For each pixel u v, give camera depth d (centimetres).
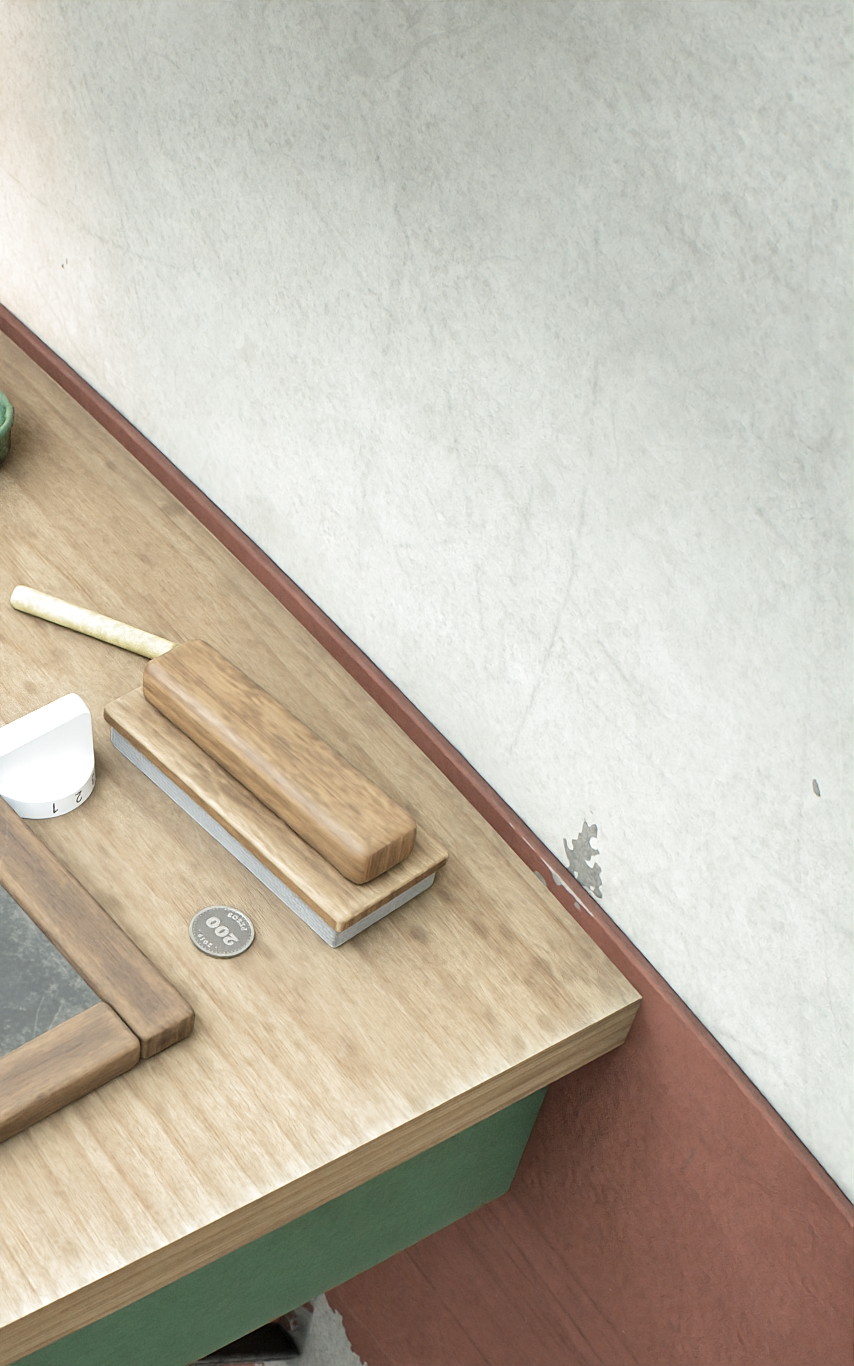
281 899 66.1
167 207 69.5
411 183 55.0
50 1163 60.0
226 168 64.2
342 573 71.2
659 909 61.6
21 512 79.1
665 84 42.5
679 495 51.0
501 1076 62.2
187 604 75.4
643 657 56.3
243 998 63.7
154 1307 68.5
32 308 85.1
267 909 65.9
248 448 73.2
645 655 56.2
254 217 64.3
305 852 64.8
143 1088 61.6
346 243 60.0
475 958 64.7
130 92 67.4
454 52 49.5
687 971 61.5
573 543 56.9
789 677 50.2
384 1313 97.8
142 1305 67.7
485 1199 78.6
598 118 45.6
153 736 68.0
